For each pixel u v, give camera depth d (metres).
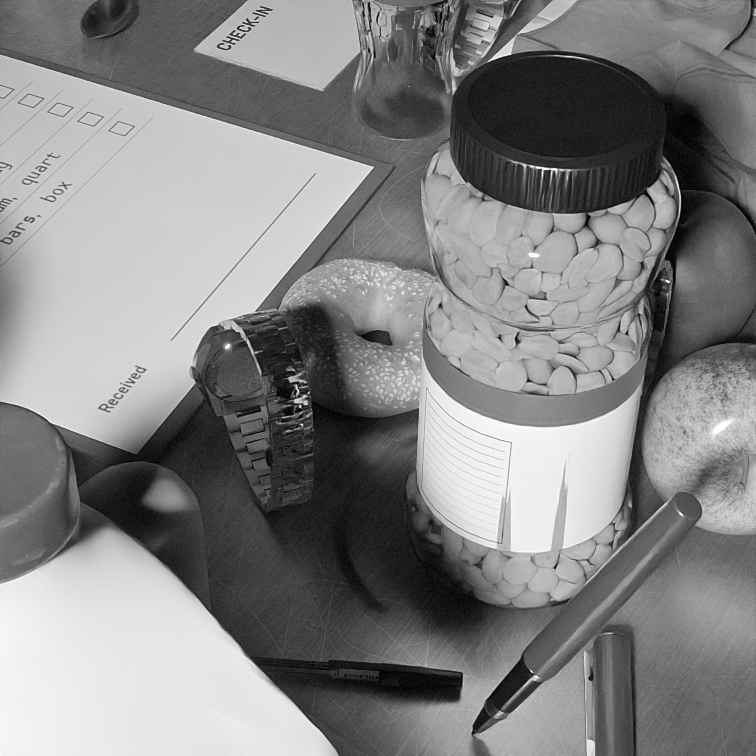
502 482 0.609
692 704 0.627
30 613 0.360
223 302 0.776
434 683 0.624
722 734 0.617
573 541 0.632
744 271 0.725
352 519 0.688
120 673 0.367
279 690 0.389
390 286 0.755
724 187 0.816
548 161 0.528
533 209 0.537
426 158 0.863
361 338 0.730
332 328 0.730
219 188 0.836
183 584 0.387
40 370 0.741
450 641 0.645
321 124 0.883
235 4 0.964
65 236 0.807
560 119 0.544
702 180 0.823
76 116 0.877
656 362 0.730
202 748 0.372
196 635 0.382
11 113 0.877
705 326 0.732
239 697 0.382
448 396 0.599
